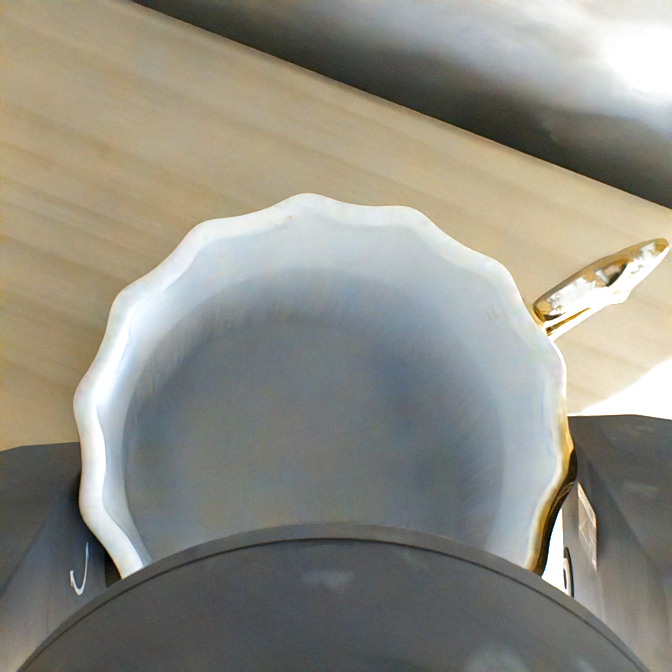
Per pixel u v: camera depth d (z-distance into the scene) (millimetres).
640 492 166
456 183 274
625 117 284
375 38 289
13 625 149
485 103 299
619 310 272
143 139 269
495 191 274
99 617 101
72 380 257
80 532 187
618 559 162
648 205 277
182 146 269
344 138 273
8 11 271
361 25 286
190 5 304
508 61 279
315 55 305
